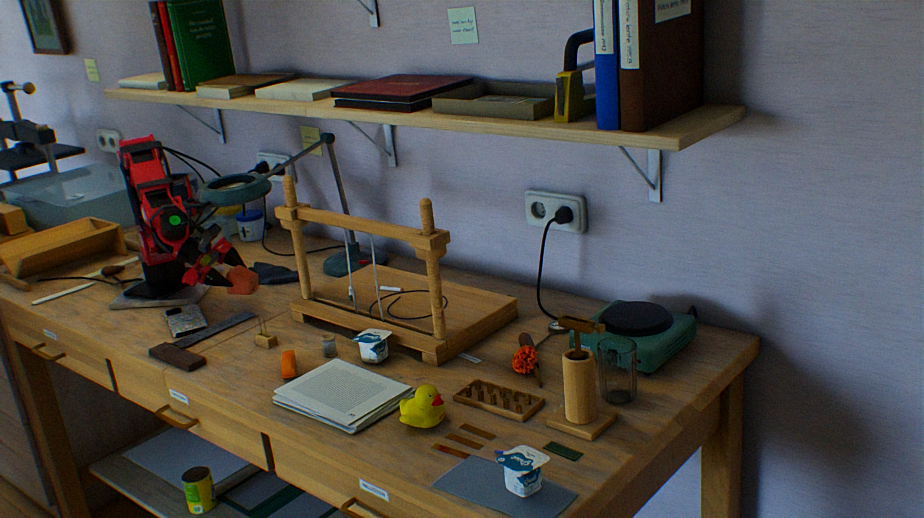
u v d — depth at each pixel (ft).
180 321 6.427
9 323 7.707
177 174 8.714
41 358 8.062
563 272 6.320
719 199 5.308
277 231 8.354
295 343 5.971
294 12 7.285
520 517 3.992
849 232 4.854
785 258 5.156
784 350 5.365
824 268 5.020
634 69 4.516
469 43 6.172
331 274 7.082
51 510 9.169
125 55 9.304
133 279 7.243
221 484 8.087
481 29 6.060
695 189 5.392
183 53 7.432
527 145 6.141
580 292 6.279
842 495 5.442
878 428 5.135
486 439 4.627
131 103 9.565
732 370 5.165
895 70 4.421
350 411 4.918
